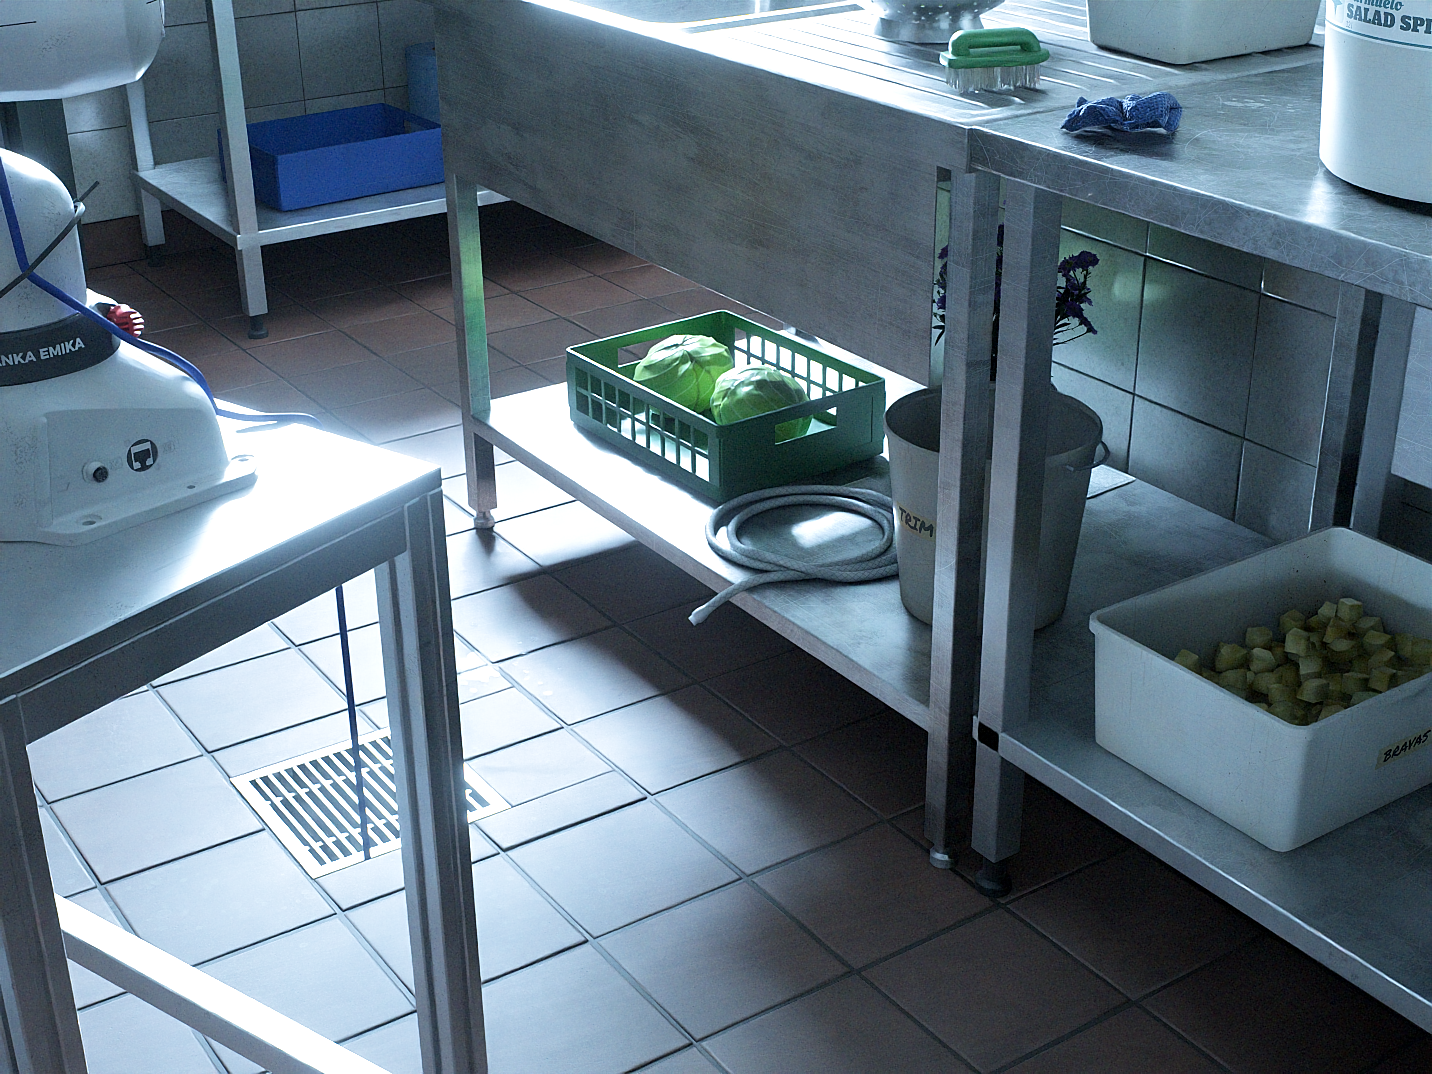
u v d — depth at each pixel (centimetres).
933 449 244.2
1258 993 203.2
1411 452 152.1
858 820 233.4
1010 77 199.6
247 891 221.7
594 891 221.0
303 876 224.2
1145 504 266.8
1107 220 270.6
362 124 432.8
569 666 268.7
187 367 137.7
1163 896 218.8
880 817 234.2
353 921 216.4
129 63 122.2
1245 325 254.3
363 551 136.2
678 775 242.9
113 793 240.6
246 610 128.3
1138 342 271.8
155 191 418.7
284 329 398.7
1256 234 158.2
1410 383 150.6
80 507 131.2
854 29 231.5
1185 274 260.9
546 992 204.7
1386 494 233.9
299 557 131.3
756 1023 199.7
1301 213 155.7
